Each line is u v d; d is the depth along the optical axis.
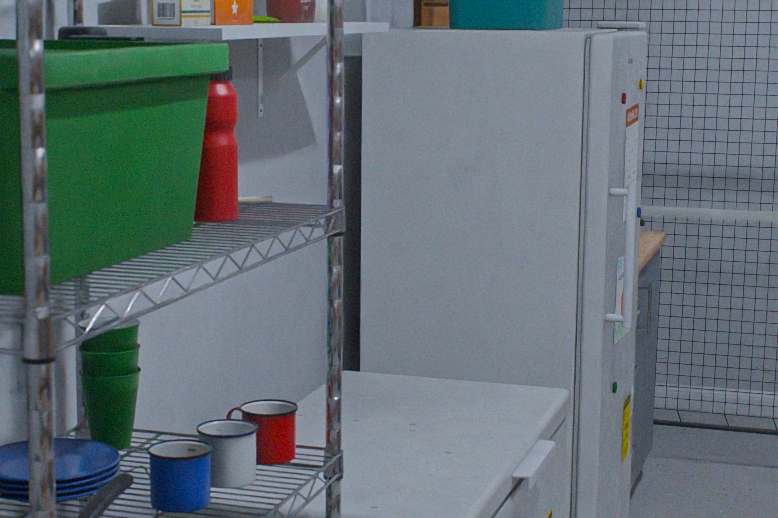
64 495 2.115
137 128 1.772
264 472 2.687
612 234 3.677
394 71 3.664
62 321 2.501
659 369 6.440
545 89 3.563
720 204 6.260
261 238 1.994
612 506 3.946
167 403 2.908
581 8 5.697
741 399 6.344
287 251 2.087
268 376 3.409
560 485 3.259
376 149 3.707
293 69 3.228
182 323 2.952
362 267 3.765
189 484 2.067
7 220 1.559
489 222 3.652
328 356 2.339
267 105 3.309
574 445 3.688
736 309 6.307
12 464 2.164
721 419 6.265
